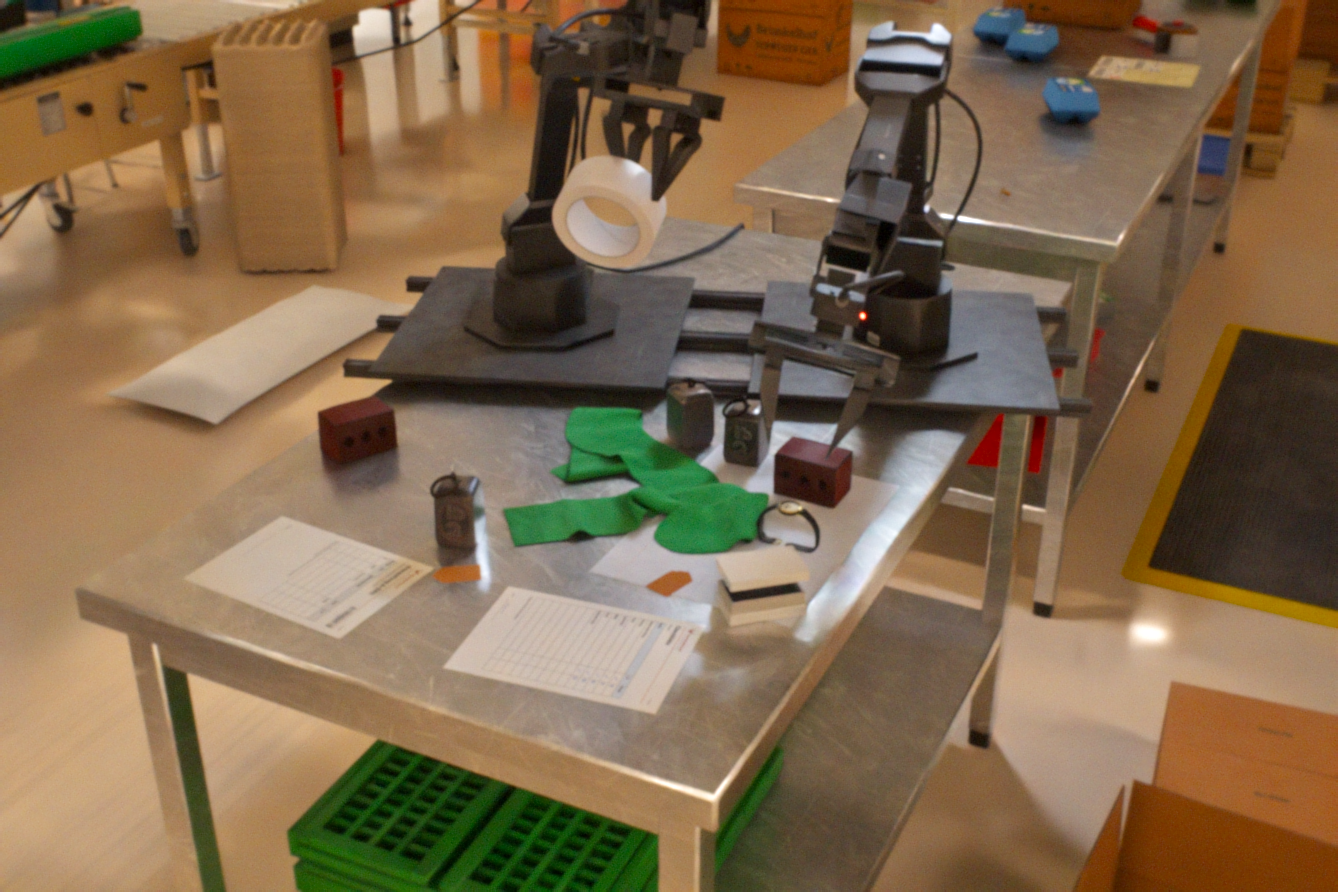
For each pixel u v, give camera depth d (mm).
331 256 4645
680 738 1335
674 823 1341
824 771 2202
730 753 1317
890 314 1964
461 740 1375
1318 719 2357
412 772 1868
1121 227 2671
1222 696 2409
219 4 4958
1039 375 1941
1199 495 3431
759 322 1524
